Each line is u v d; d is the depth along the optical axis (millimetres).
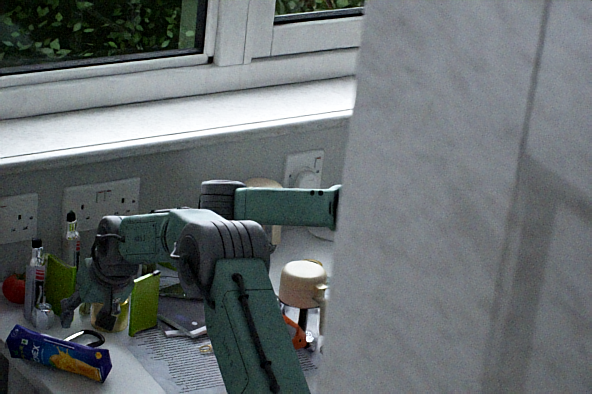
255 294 2148
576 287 534
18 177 2854
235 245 2182
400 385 623
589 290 528
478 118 560
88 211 2951
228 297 2132
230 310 2123
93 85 3046
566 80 514
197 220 2258
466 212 572
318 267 2787
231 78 3212
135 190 2989
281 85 3283
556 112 520
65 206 2920
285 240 3180
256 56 3241
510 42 539
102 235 2502
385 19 609
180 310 2844
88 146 2908
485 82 554
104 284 2559
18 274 2842
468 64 562
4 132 2920
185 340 2784
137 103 3164
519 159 541
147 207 3030
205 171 3071
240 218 2660
